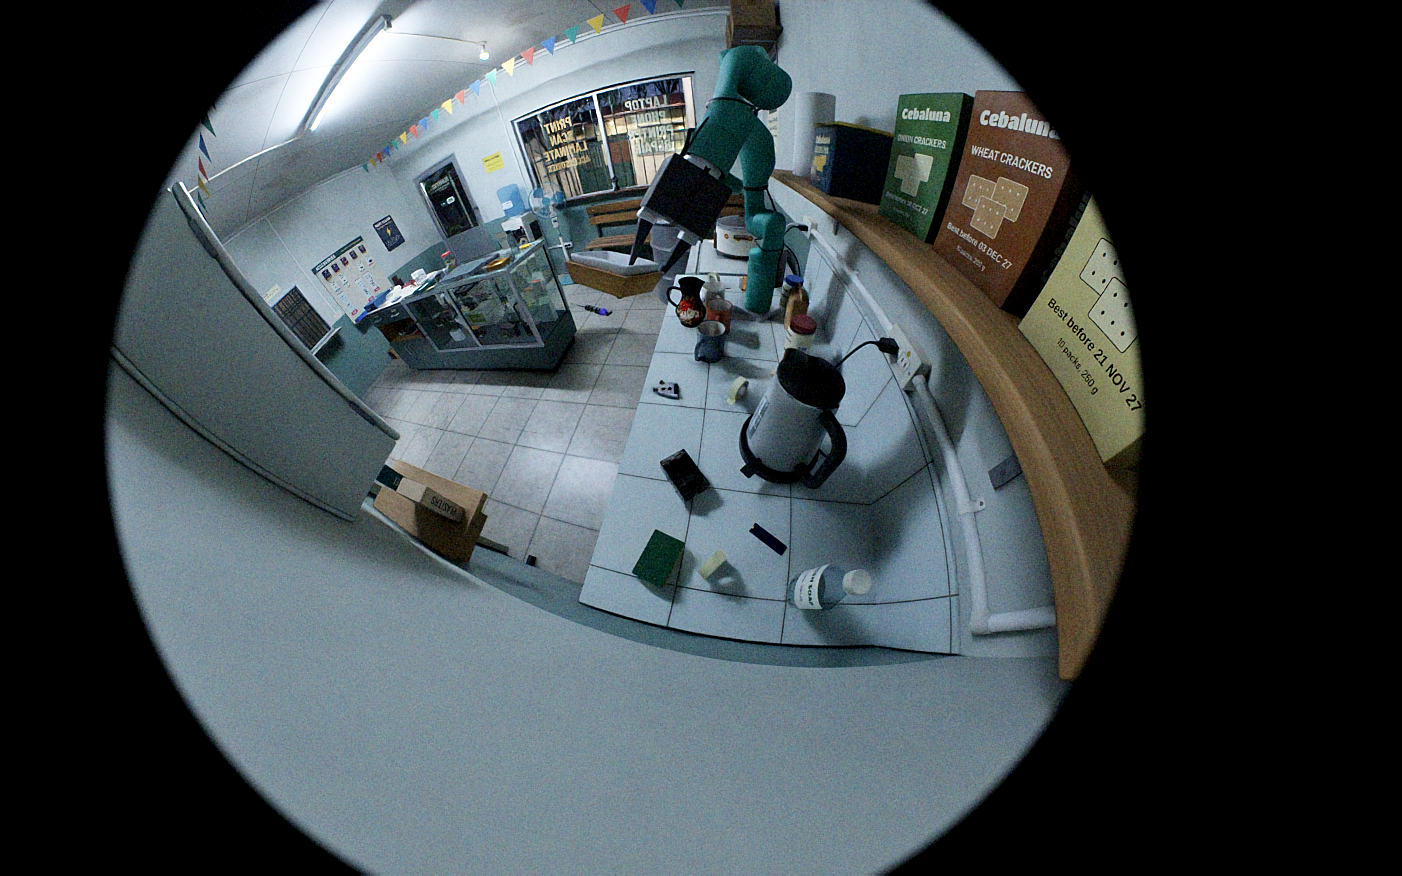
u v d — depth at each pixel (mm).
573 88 1468
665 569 419
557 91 1498
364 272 2430
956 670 84
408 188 2451
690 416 630
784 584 383
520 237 2844
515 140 1968
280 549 67
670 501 520
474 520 406
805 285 884
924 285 121
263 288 1265
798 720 79
